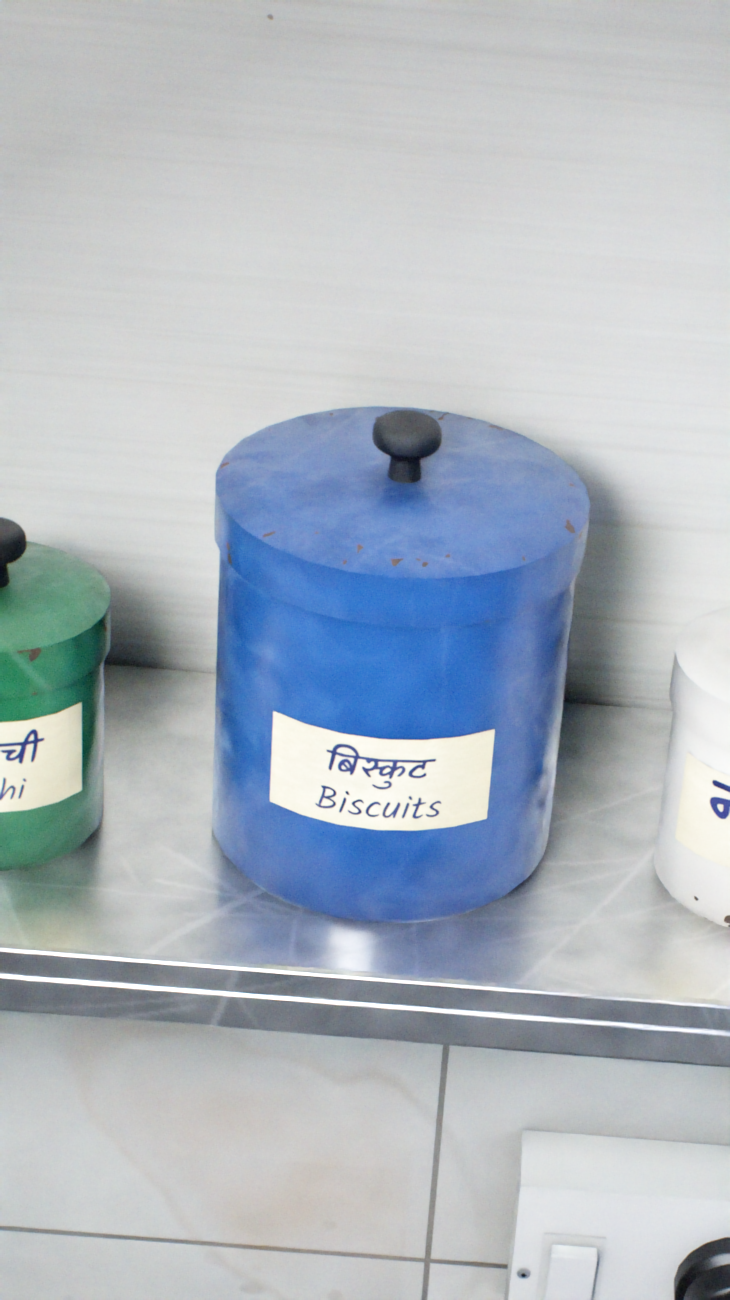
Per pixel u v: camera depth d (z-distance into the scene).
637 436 1.048
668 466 1.054
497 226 1.005
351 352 1.032
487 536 0.917
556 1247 1.193
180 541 1.075
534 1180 1.184
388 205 1.001
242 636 0.940
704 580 1.080
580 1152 1.201
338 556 0.901
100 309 1.025
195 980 0.935
